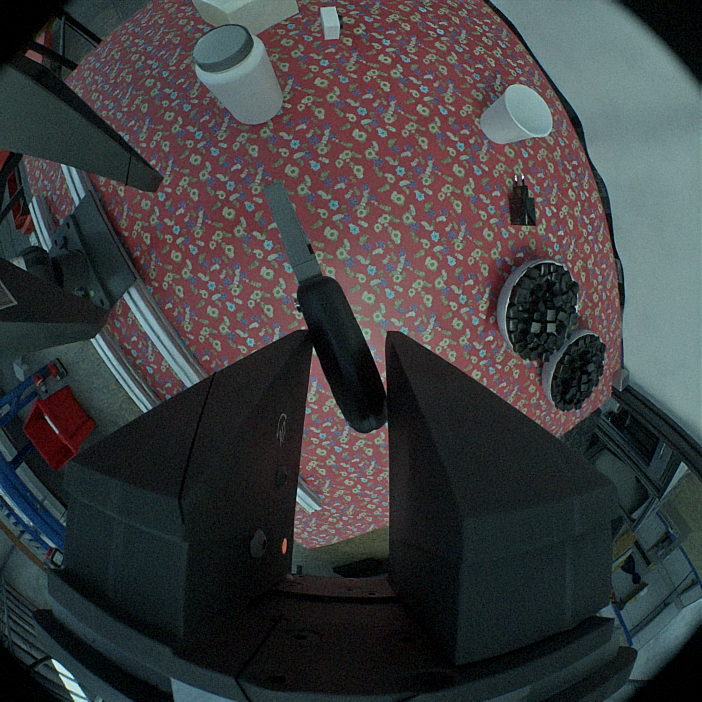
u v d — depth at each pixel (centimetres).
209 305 39.1
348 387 9.8
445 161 31.9
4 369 113.7
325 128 29.8
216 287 38.1
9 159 28.1
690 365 23.3
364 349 10.1
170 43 19.3
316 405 46.6
